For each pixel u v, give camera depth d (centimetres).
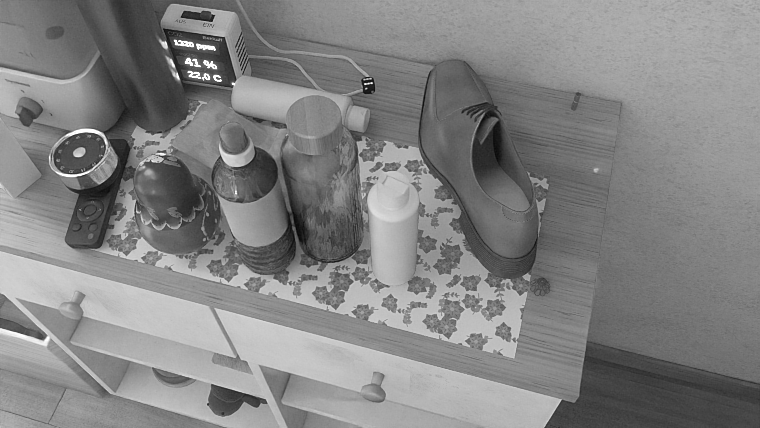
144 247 83.8
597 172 88.0
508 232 75.1
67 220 86.1
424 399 89.3
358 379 90.0
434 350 76.8
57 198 87.7
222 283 81.4
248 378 123.2
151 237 77.4
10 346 138.7
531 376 75.1
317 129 64.7
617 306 139.3
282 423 130.1
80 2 74.8
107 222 84.6
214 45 88.4
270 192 68.8
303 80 96.7
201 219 77.5
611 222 116.9
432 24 92.0
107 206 84.6
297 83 96.4
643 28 83.5
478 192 78.0
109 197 85.3
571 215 85.0
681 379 155.5
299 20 98.1
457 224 84.5
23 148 91.8
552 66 92.3
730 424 151.1
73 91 84.7
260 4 97.6
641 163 103.0
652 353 151.8
